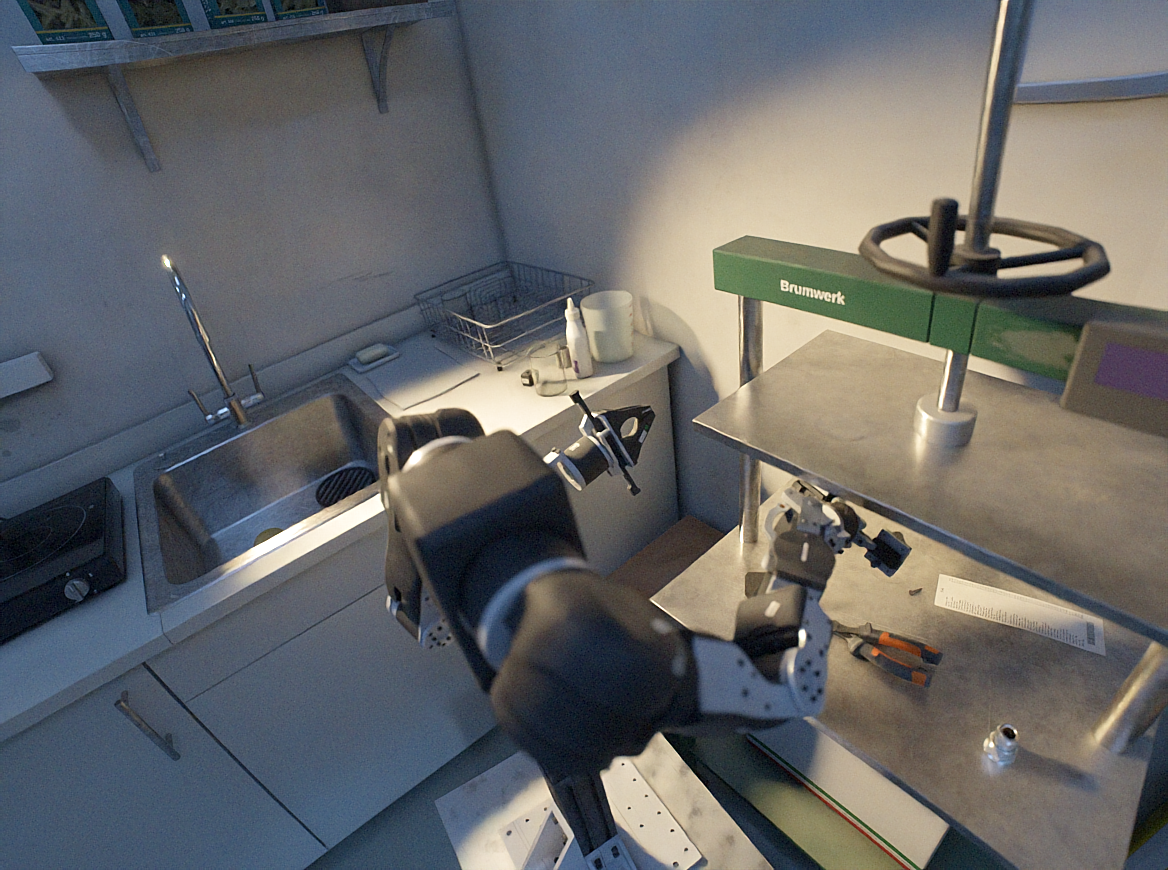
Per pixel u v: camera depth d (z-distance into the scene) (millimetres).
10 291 1029
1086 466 558
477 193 1643
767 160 952
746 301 794
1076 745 634
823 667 484
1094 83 563
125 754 832
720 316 1205
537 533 417
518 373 1339
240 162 1225
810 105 845
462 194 1614
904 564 923
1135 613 412
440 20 1397
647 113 1105
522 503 415
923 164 756
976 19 628
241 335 1355
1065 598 448
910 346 897
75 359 1134
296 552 909
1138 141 568
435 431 561
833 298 658
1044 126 624
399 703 1188
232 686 921
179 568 999
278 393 1444
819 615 518
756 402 767
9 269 1018
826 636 511
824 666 486
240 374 1382
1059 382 733
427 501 421
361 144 1389
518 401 1228
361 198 1437
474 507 408
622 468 823
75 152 1026
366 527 965
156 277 1190
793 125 884
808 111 853
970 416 616
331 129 1329
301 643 988
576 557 405
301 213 1354
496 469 443
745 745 1181
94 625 814
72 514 983
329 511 989
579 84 1208
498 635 377
